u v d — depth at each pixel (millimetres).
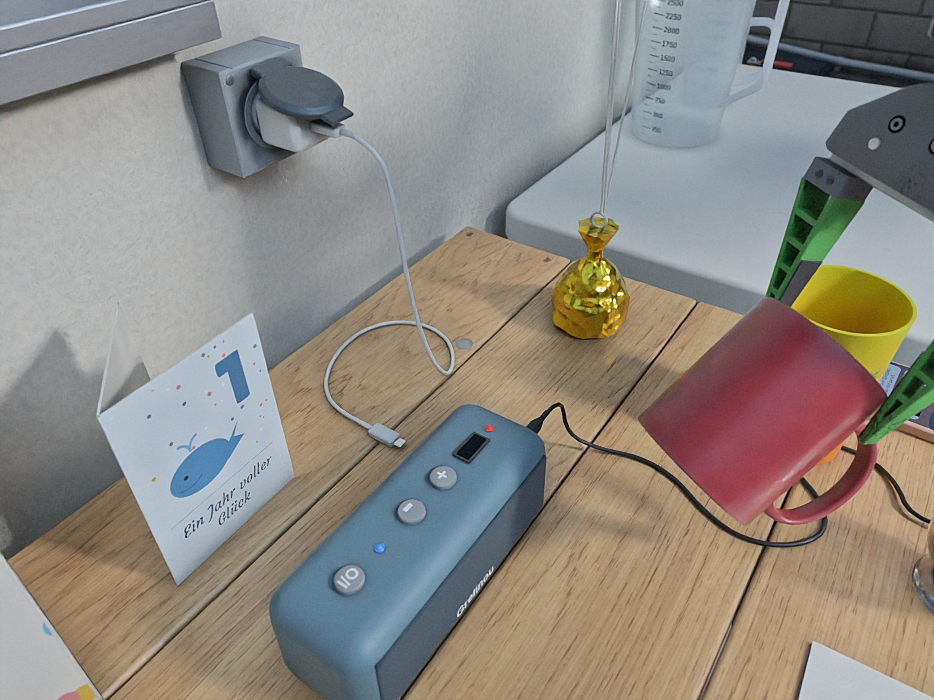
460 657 416
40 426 497
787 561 462
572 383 597
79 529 492
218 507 464
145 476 403
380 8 625
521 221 867
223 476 458
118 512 503
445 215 824
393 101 681
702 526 484
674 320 663
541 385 596
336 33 593
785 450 359
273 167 586
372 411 576
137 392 378
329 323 717
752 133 1037
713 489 364
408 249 786
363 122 656
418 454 440
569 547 472
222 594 451
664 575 455
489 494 417
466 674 408
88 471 542
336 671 349
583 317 622
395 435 545
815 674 404
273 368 620
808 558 464
